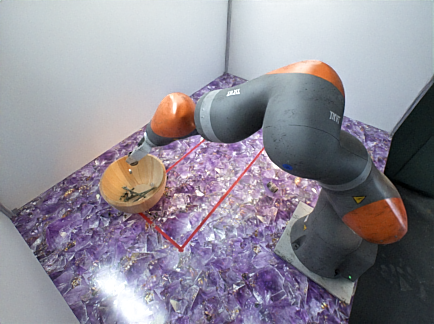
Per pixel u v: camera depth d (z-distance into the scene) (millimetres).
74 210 1021
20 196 1007
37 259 869
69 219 990
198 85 1754
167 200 1066
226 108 492
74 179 1145
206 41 1605
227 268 856
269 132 390
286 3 1404
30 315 483
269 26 1547
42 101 917
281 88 410
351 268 791
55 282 816
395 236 557
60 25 857
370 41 1250
